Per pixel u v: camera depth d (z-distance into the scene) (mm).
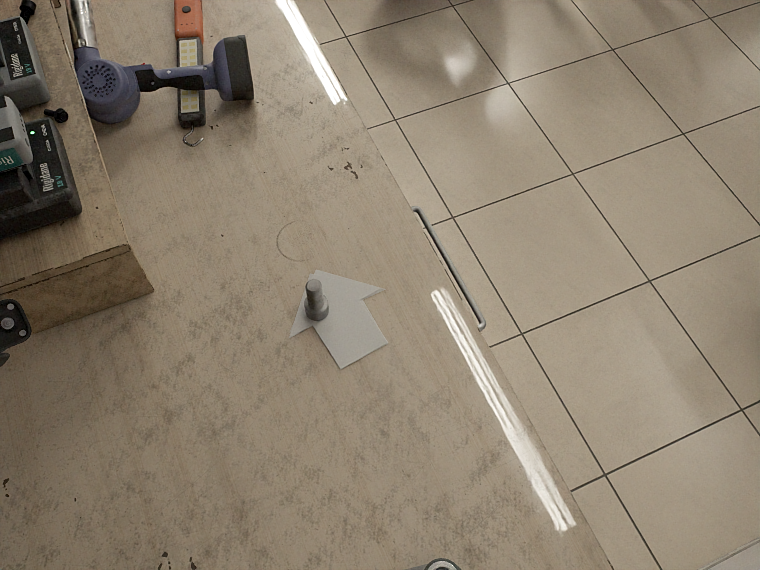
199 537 754
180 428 812
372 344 867
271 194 977
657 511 1641
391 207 971
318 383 843
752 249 2004
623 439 1724
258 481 785
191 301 893
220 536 755
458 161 2137
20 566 736
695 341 1858
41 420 813
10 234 787
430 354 864
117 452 797
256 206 967
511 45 2387
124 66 988
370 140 1029
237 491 779
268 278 912
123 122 1036
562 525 768
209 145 1018
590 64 2351
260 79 1084
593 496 1655
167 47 1113
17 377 838
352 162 1008
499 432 818
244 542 753
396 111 2231
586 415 1752
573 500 782
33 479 780
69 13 995
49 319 853
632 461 1699
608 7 2491
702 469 1691
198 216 957
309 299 847
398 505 775
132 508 767
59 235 801
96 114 998
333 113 1053
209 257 926
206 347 863
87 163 853
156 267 916
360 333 874
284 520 765
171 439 806
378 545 754
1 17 973
